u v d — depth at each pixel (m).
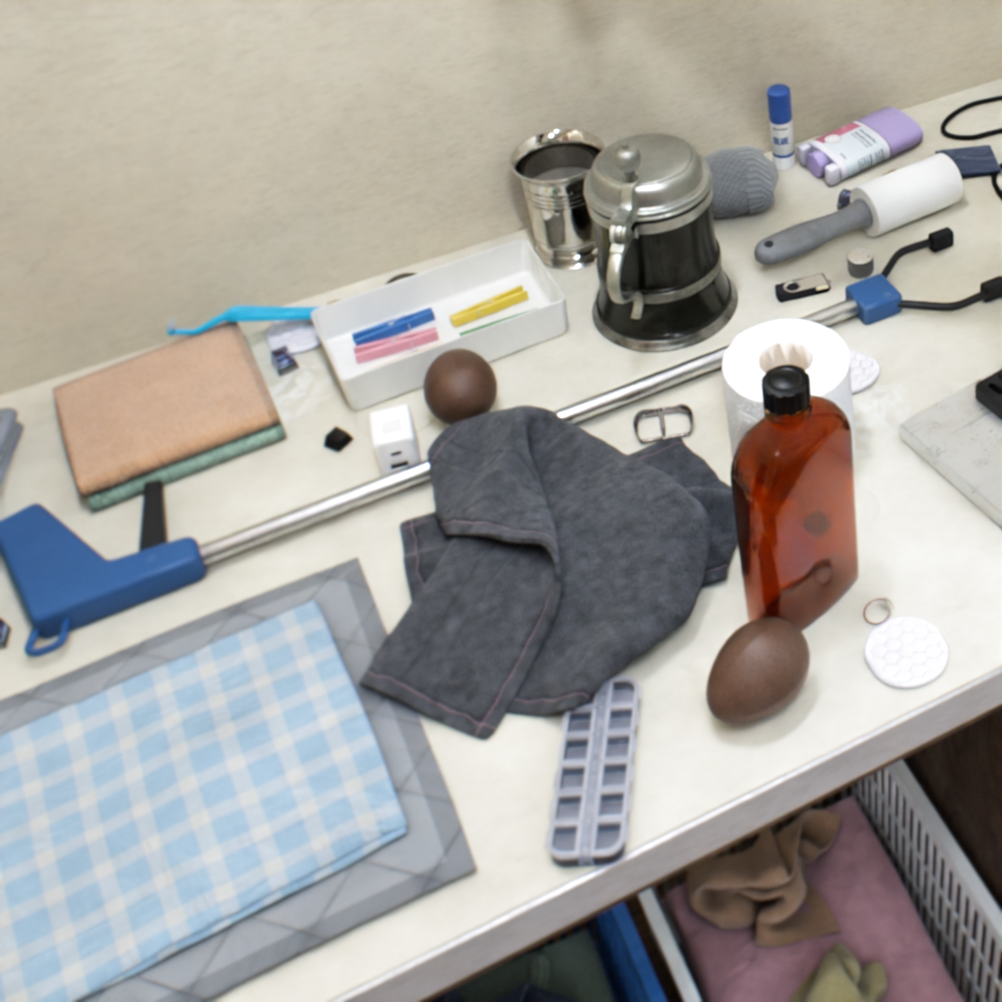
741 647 0.968
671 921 1.799
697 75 1.475
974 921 1.676
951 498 1.148
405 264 1.417
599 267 1.307
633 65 1.433
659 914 1.551
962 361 1.280
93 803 0.939
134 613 1.078
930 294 1.357
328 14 1.260
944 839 1.612
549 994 1.593
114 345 1.312
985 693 1.017
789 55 1.519
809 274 1.388
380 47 1.297
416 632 1.030
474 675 1.008
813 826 1.770
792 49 1.517
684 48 1.452
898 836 1.736
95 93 1.197
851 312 1.319
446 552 1.081
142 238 1.276
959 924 1.626
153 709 0.995
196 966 0.855
